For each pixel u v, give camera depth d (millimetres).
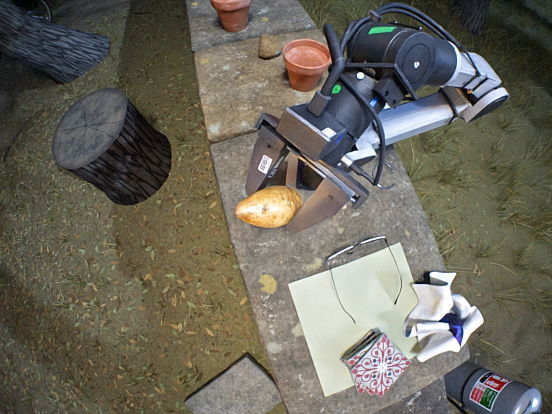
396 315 399
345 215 462
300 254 438
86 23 1835
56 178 1237
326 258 436
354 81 180
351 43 189
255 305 407
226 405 842
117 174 946
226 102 542
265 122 254
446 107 308
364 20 174
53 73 1334
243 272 426
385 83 166
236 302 1059
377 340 347
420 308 391
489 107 261
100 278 1037
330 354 378
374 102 185
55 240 1074
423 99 319
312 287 416
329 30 137
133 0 1933
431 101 316
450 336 325
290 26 649
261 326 396
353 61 200
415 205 472
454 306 381
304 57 524
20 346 878
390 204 472
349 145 214
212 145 504
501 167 1260
